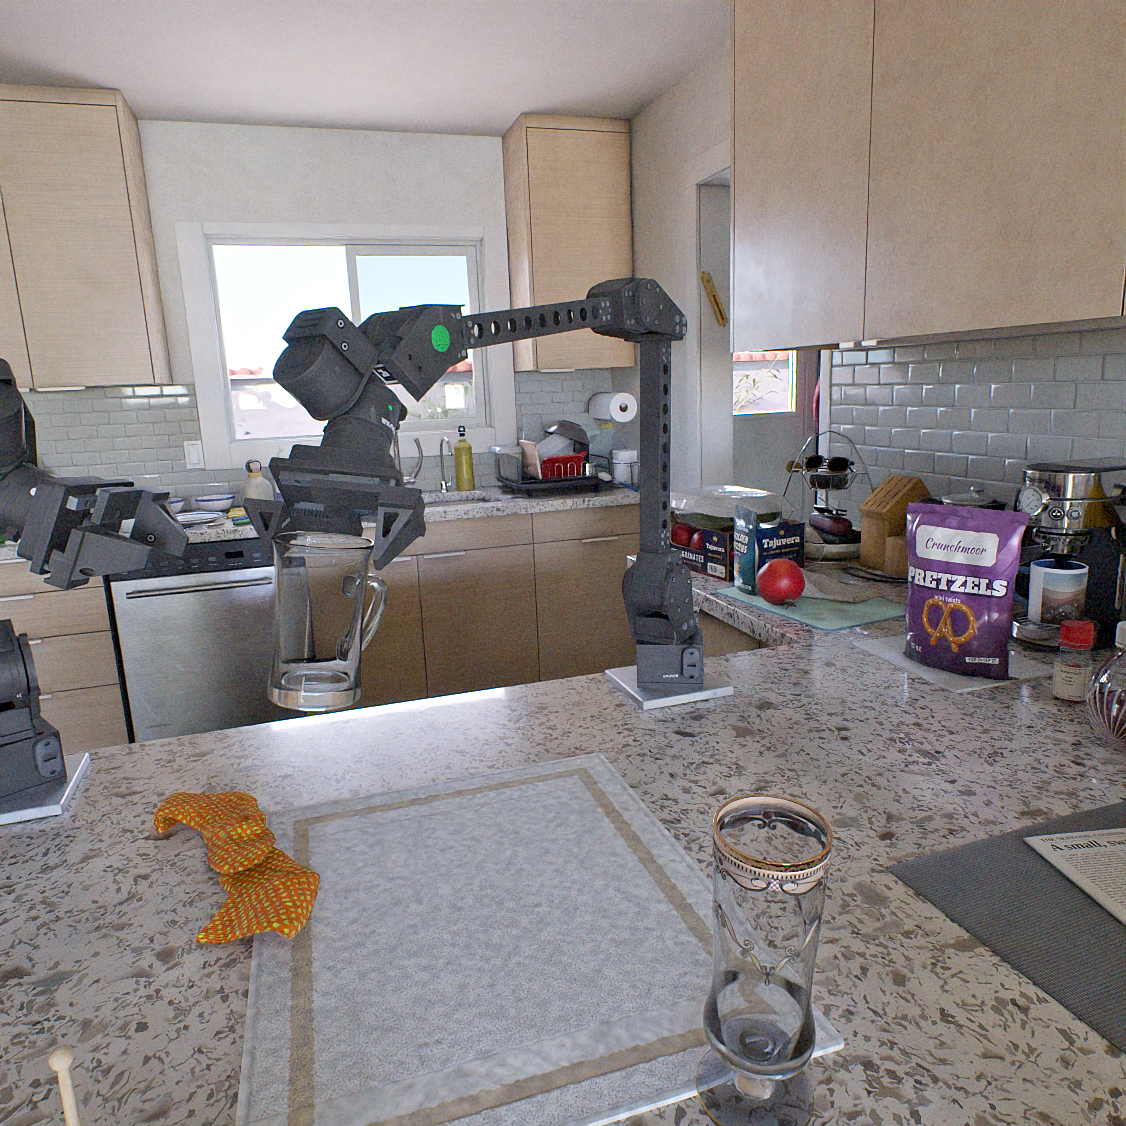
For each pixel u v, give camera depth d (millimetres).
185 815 894
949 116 1402
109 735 2969
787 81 1826
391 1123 522
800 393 4258
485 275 3666
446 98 3073
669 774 975
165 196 3238
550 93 3066
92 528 605
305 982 650
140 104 3004
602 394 3734
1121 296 1144
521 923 710
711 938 681
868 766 975
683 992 623
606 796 921
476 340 813
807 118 1771
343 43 2551
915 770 960
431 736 1110
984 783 924
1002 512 1187
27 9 2247
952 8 1373
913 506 1288
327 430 692
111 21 2339
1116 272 1148
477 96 3065
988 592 1188
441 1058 571
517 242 3502
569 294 3463
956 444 1883
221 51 2572
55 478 620
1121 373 1490
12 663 914
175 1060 584
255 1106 538
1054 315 1247
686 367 3163
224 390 3458
